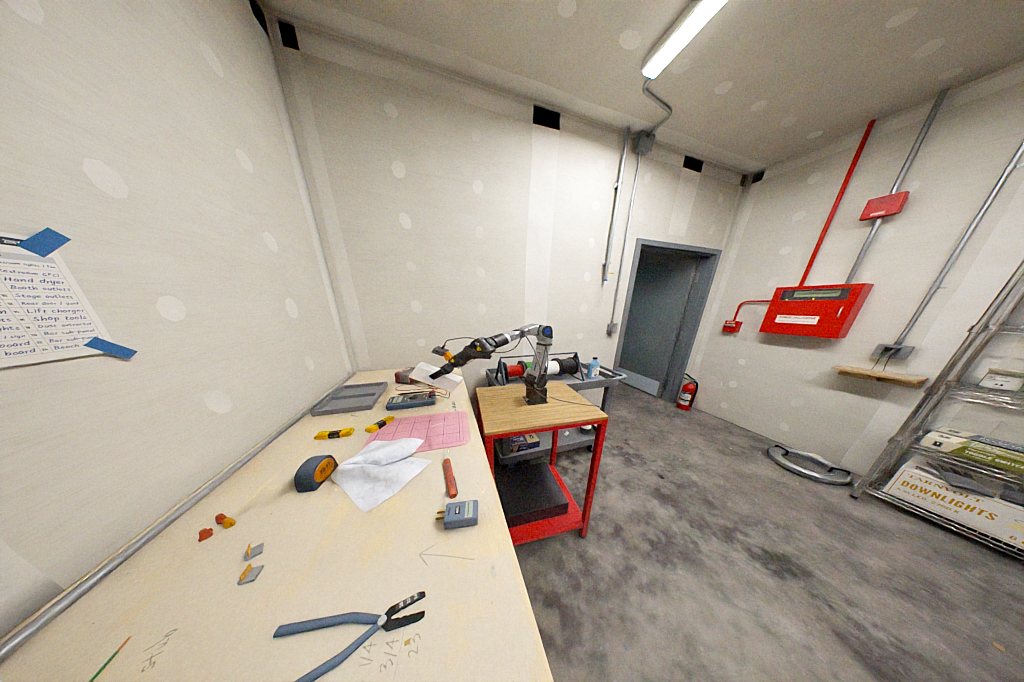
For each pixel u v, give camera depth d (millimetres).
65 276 333
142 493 398
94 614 286
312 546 368
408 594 309
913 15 824
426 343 1427
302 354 878
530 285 1525
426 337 1415
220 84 629
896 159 1244
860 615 784
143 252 430
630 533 1057
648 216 1646
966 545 1022
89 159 372
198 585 316
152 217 449
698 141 1462
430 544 374
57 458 316
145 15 468
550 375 1558
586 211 1483
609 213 1540
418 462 553
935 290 1171
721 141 1460
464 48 949
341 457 582
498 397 958
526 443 1424
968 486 994
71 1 369
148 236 440
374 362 1363
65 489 321
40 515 300
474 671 245
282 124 885
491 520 417
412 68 1010
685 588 853
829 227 1475
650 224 1673
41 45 335
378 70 979
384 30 889
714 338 2160
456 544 375
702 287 2116
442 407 871
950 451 1028
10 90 307
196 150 546
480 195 1257
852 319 1400
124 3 436
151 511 408
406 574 332
